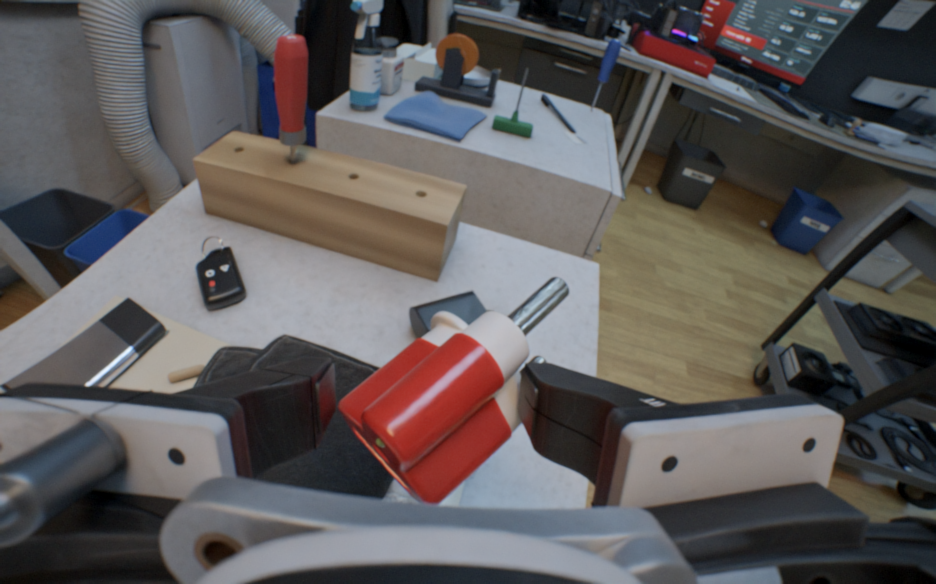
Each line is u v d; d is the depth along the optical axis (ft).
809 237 6.945
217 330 1.081
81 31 3.801
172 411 0.177
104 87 3.667
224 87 5.057
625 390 0.335
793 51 6.009
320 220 1.295
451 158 2.370
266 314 1.151
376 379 0.441
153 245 1.255
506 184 2.398
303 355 0.903
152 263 1.200
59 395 0.178
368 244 1.314
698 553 0.165
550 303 0.445
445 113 2.530
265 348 0.904
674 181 7.097
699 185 7.039
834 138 5.403
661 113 8.403
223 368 0.874
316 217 1.290
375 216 1.232
